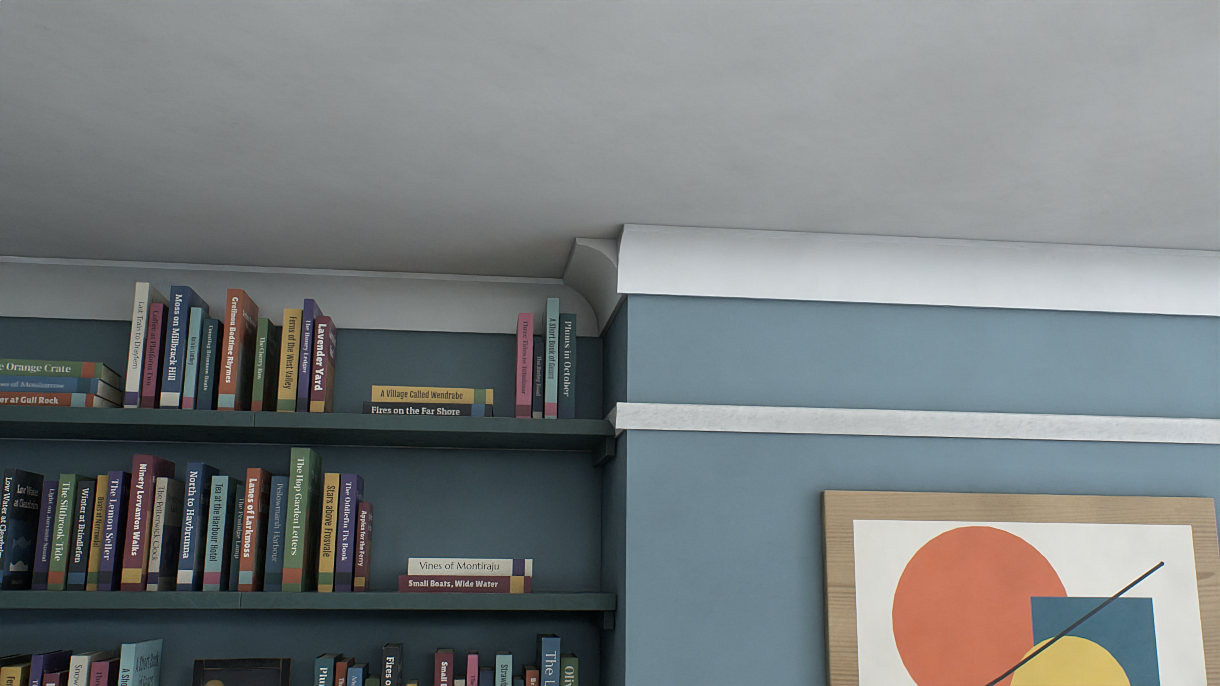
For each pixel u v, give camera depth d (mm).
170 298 2051
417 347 2299
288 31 1242
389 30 1237
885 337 2026
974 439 2007
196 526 1981
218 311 2250
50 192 1781
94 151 1604
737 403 1967
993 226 1908
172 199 1808
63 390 1992
